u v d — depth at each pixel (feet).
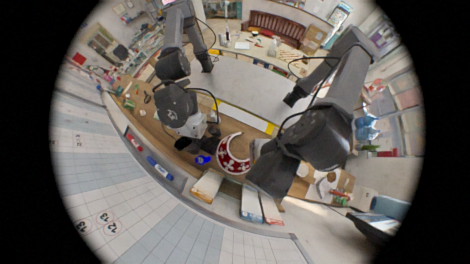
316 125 0.196
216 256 0.236
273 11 3.738
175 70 0.383
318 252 0.283
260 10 4.000
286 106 1.488
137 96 1.681
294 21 3.725
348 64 0.177
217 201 0.841
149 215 0.275
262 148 0.569
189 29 0.682
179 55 0.351
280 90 1.560
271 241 0.418
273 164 0.323
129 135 0.678
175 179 0.650
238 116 3.807
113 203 0.170
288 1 4.440
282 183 0.272
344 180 1.776
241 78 1.607
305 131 0.229
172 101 0.353
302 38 4.330
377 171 1.685
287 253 0.301
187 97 0.466
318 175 1.874
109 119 0.687
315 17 2.723
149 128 1.480
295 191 1.813
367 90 2.686
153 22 5.493
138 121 1.517
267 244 0.386
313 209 1.267
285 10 3.310
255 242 0.394
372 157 2.301
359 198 1.404
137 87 1.727
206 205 0.698
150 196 0.396
